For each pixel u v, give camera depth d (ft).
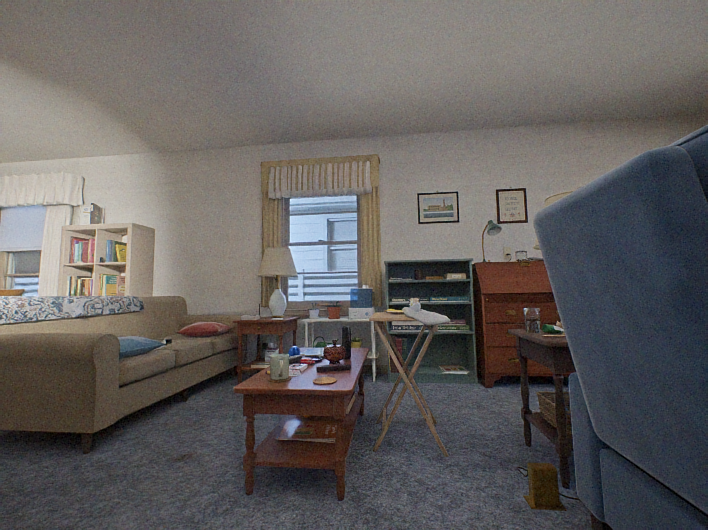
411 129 10.883
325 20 6.510
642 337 2.272
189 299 11.624
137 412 7.393
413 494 4.218
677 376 2.051
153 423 6.732
